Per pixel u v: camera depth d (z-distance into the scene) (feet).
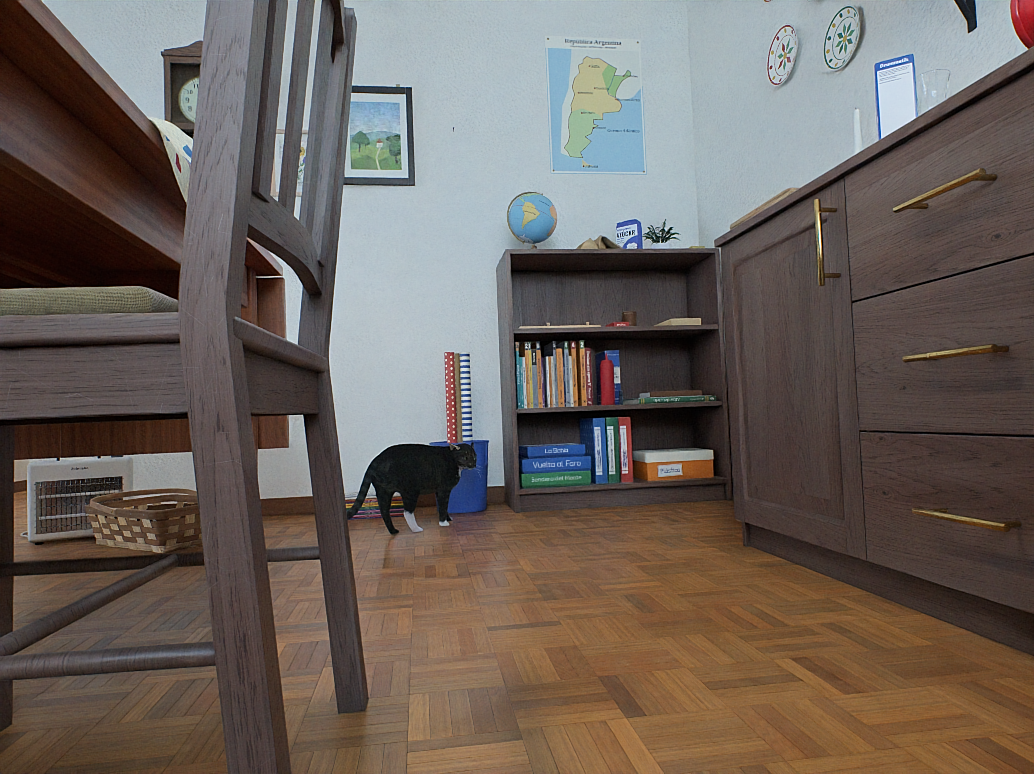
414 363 9.193
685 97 9.923
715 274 8.698
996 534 3.131
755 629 3.597
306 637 3.758
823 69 6.759
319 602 4.478
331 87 2.703
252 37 1.661
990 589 3.175
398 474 6.824
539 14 9.669
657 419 9.501
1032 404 2.925
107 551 6.677
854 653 3.199
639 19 9.878
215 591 1.581
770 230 5.026
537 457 8.375
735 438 5.694
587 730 2.531
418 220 9.290
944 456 3.427
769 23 7.736
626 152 9.750
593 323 9.435
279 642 3.690
